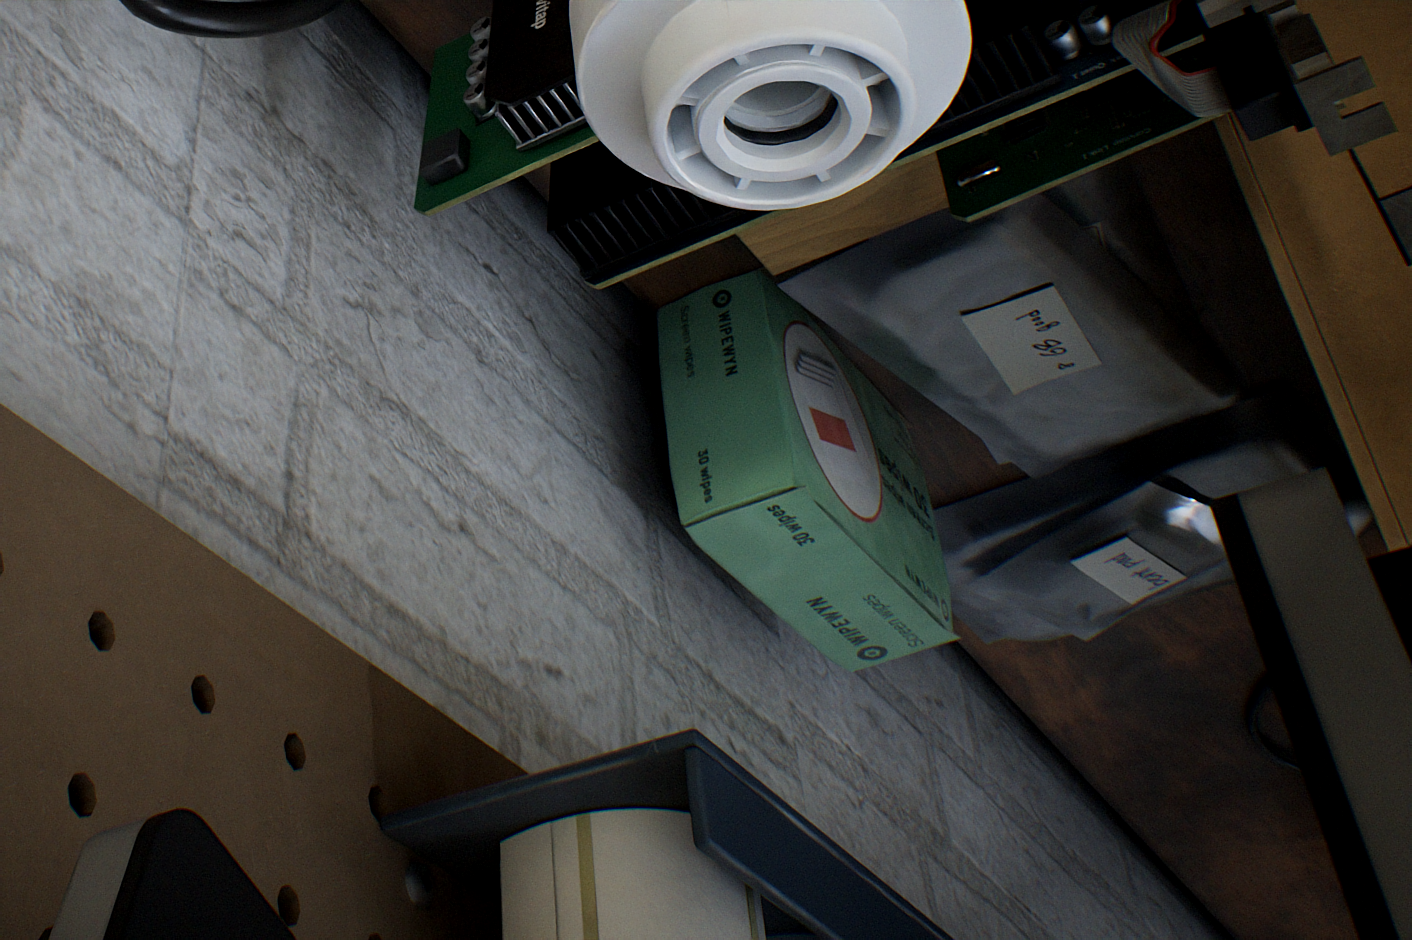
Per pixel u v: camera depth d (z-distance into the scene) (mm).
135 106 394
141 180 385
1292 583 101
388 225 475
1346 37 457
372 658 389
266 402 393
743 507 509
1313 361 413
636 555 528
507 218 543
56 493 289
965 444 624
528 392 508
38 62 370
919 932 358
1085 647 726
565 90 390
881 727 652
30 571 277
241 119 431
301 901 301
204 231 398
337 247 447
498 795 318
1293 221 436
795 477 505
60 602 280
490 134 409
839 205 497
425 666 406
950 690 743
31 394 328
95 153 374
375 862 323
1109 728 776
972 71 382
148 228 380
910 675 705
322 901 306
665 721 501
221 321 390
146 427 353
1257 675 744
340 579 391
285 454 391
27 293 338
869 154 263
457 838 330
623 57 260
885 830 615
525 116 391
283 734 315
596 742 462
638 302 610
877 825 610
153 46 410
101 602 288
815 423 532
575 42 265
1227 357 590
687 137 263
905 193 494
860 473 547
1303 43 338
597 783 314
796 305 564
